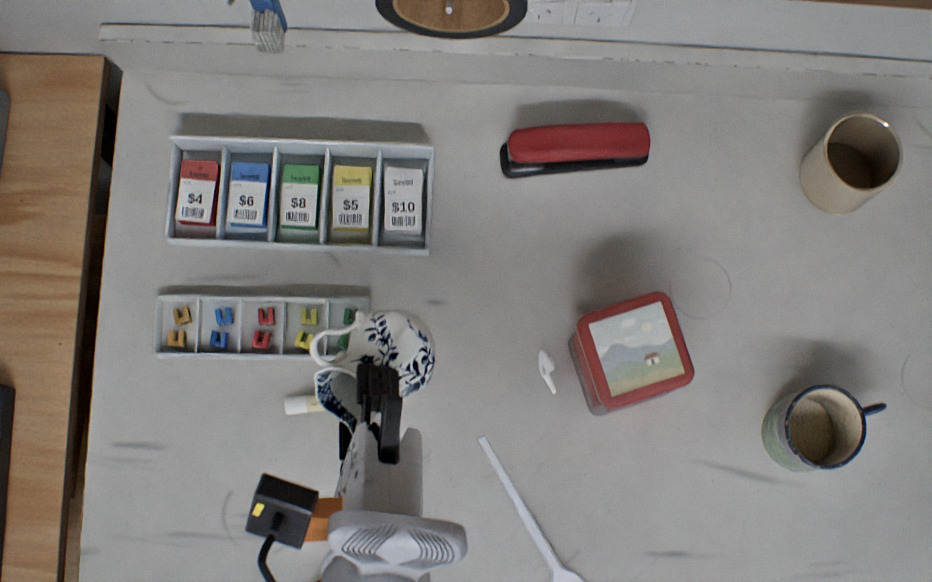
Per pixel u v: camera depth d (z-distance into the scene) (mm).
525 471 1217
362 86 1284
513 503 1206
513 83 1278
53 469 1215
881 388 1232
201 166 1240
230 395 1229
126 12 1176
